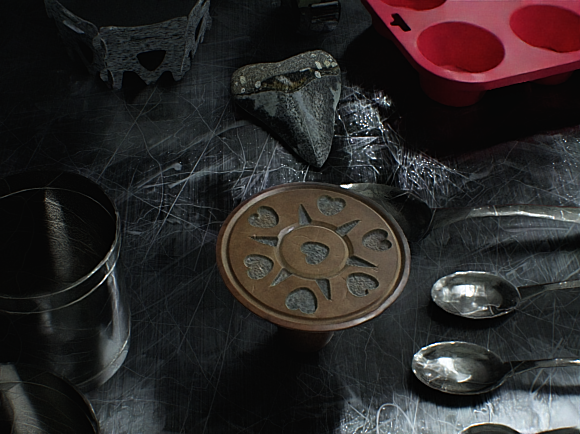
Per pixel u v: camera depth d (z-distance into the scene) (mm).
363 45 779
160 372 551
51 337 487
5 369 433
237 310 585
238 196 652
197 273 603
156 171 664
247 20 794
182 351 562
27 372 435
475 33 743
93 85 725
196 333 571
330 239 519
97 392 539
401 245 521
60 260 574
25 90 717
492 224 647
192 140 688
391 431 532
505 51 718
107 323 511
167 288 594
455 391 548
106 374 539
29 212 539
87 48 757
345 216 532
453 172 681
